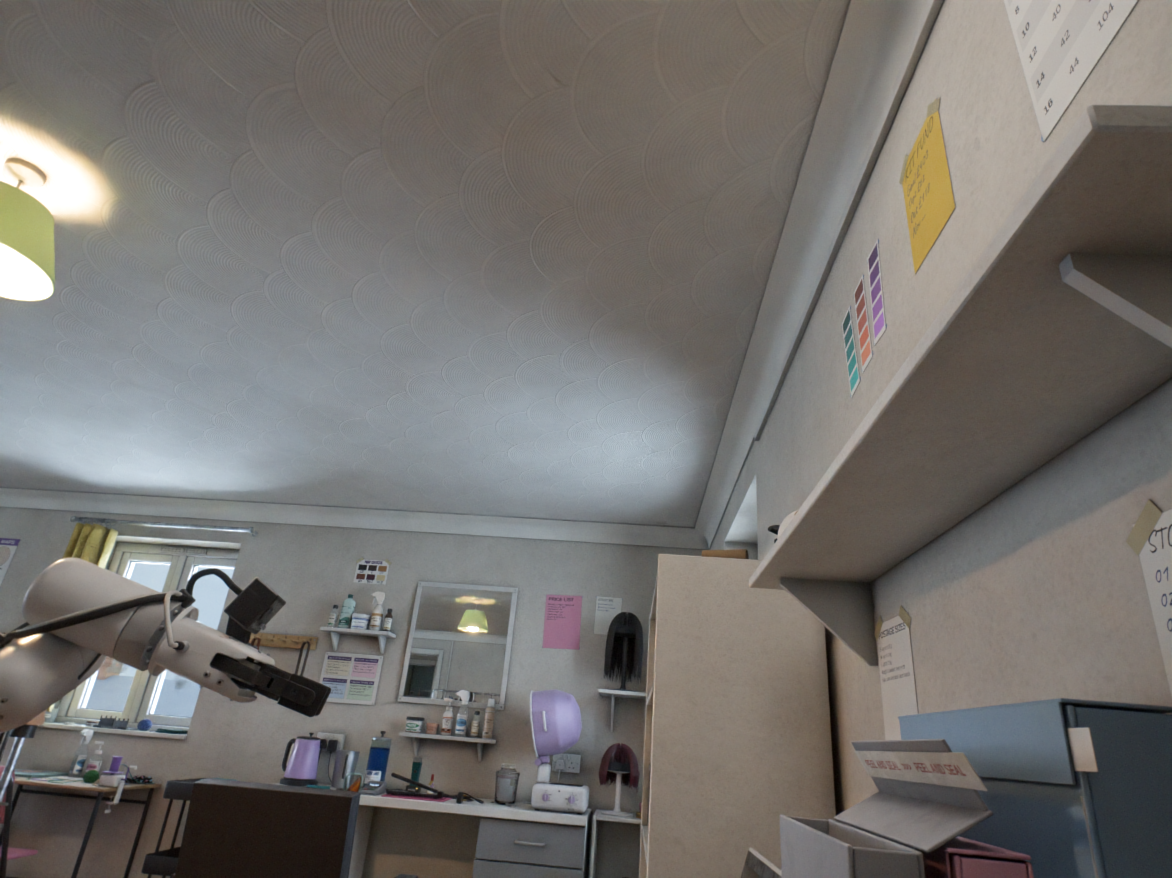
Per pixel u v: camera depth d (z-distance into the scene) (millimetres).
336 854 1845
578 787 3251
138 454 3623
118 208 1831
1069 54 702
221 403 2940
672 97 1384
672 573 1527
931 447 698
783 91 1351
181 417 3116
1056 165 376
